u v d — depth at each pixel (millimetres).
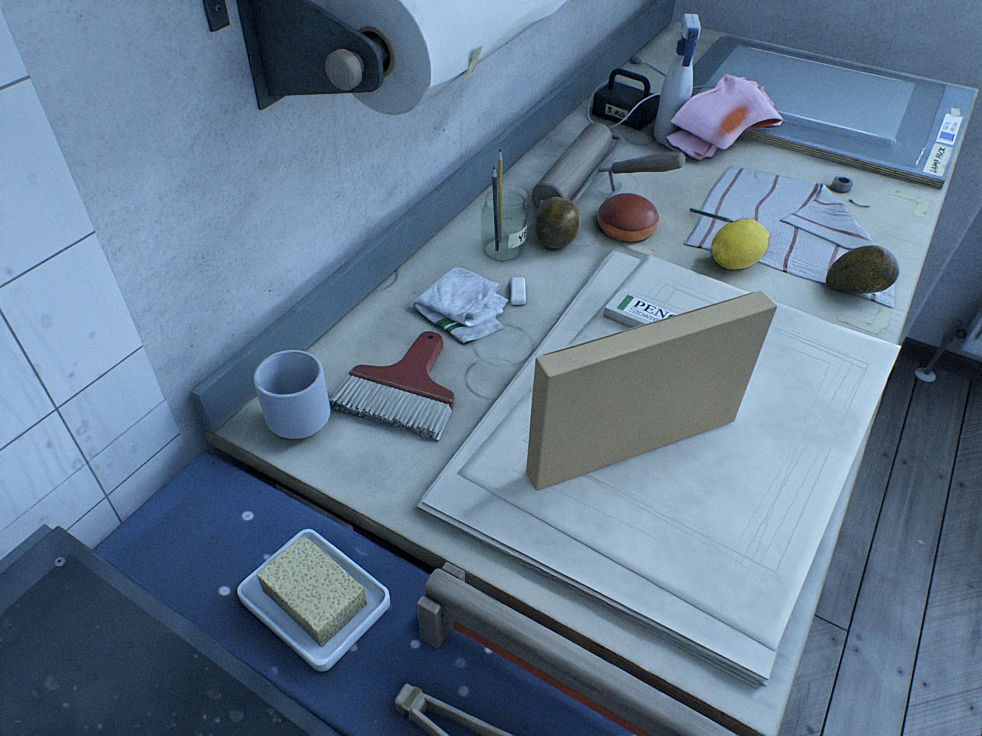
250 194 911
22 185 654
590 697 676
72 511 843
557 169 1294
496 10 848
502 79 1352
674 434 914
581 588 795
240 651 755
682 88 1394
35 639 679
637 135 1504
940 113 1554
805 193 1366
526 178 1383
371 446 939
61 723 644
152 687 674
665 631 765
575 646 678
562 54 1532
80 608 701
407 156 1177
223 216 886
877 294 1169
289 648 758
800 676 1670
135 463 899
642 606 779
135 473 906
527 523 845
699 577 803
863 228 1266
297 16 778
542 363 751
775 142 1484
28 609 692
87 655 679
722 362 849
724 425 952
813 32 1855
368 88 787
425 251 1222
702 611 777
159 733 653
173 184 806
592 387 781
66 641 682
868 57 1828
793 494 881
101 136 713
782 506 869
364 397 974
